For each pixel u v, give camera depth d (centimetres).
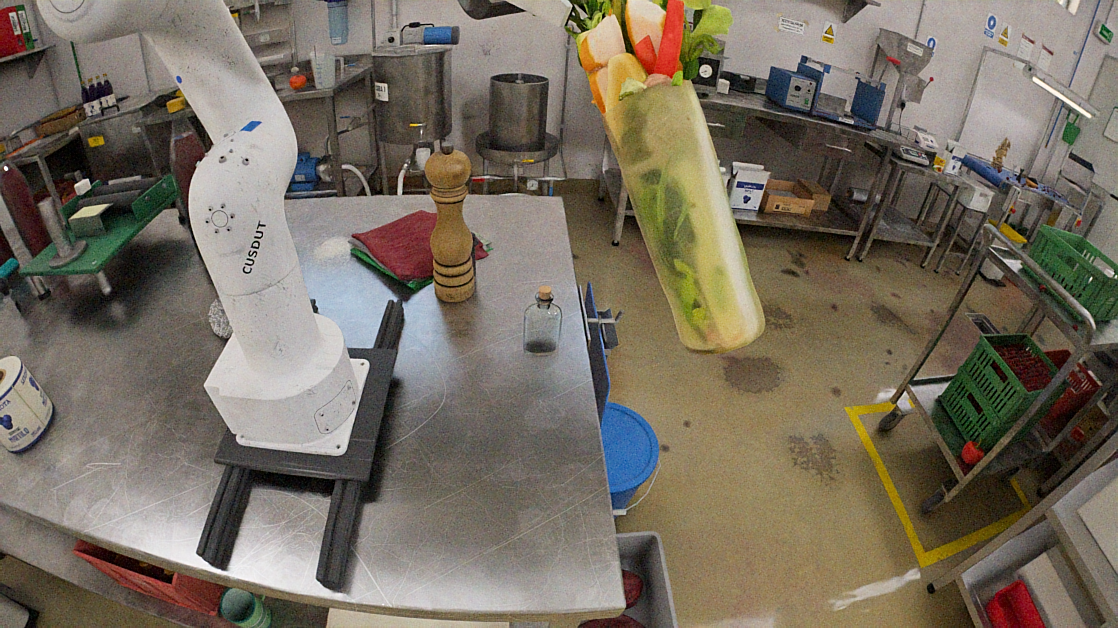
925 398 140.8
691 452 150.9
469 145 280.1
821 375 183.2
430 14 225.9
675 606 108.4
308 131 261.5
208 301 60.5
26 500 28.7
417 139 220.8
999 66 232.8
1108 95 212.4
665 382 176.2
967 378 125.7
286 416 37.6
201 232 27.5
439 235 59.0
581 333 61.5
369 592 33.0
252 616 69.9
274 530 35.8
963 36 222.8
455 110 264.9
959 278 271.9
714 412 165.4
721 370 183.0
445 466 44.3
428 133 221.6
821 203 268.4
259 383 37.0
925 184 305.7
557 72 254.5
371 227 79.9
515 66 250.6
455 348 57.6
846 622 99.5
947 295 249.3
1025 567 83.0
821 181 291.5
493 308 64.3
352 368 45.4
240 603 75.5
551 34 239.5
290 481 40.3
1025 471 135.2
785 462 147.7
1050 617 68.3
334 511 36.7
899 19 222.9
